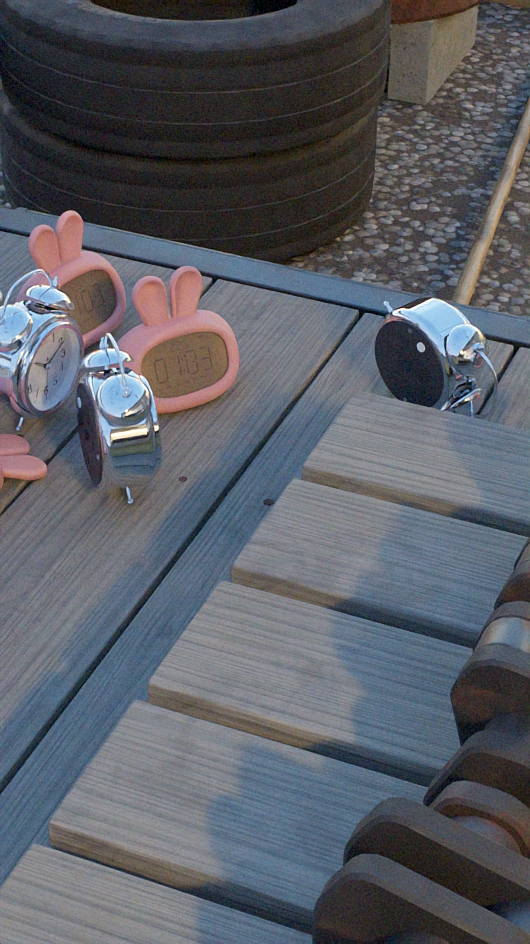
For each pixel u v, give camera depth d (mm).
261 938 1198
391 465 1649
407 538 1560
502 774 1195
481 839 1110
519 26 4401
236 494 1828
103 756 1334
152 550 1748
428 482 1629
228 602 1483
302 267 3383
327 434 1688
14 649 1624
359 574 1518
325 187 3340
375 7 3236
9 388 1843
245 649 1436
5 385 1844
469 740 1209
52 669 1604
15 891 1226
